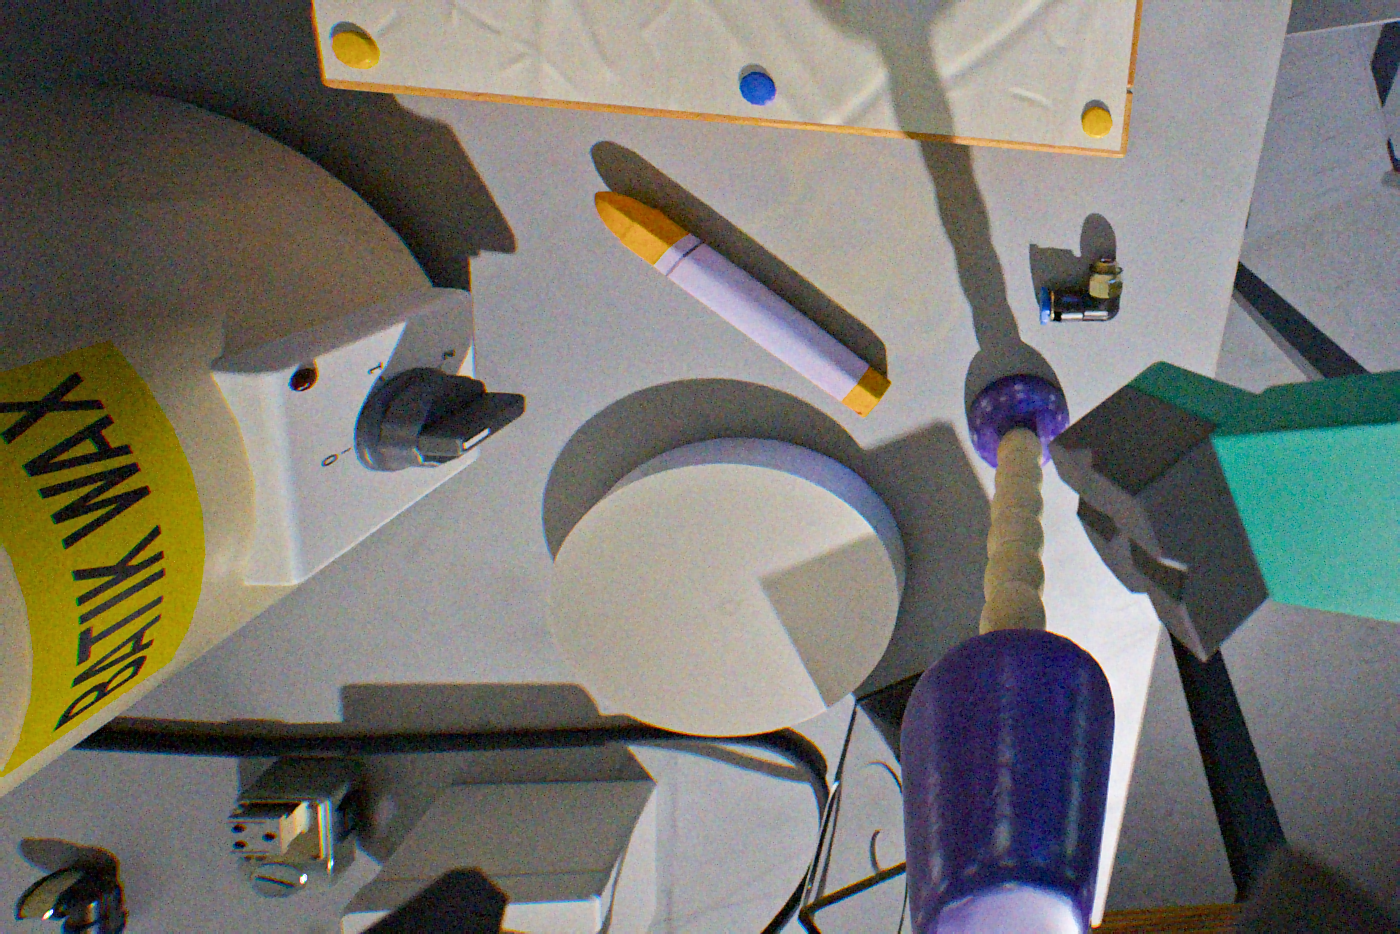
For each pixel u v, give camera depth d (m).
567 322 0.230
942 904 0.100
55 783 0.243
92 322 0.136
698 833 0.289
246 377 0.152
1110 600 0.291
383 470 0.182
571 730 0.266
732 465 0.233
